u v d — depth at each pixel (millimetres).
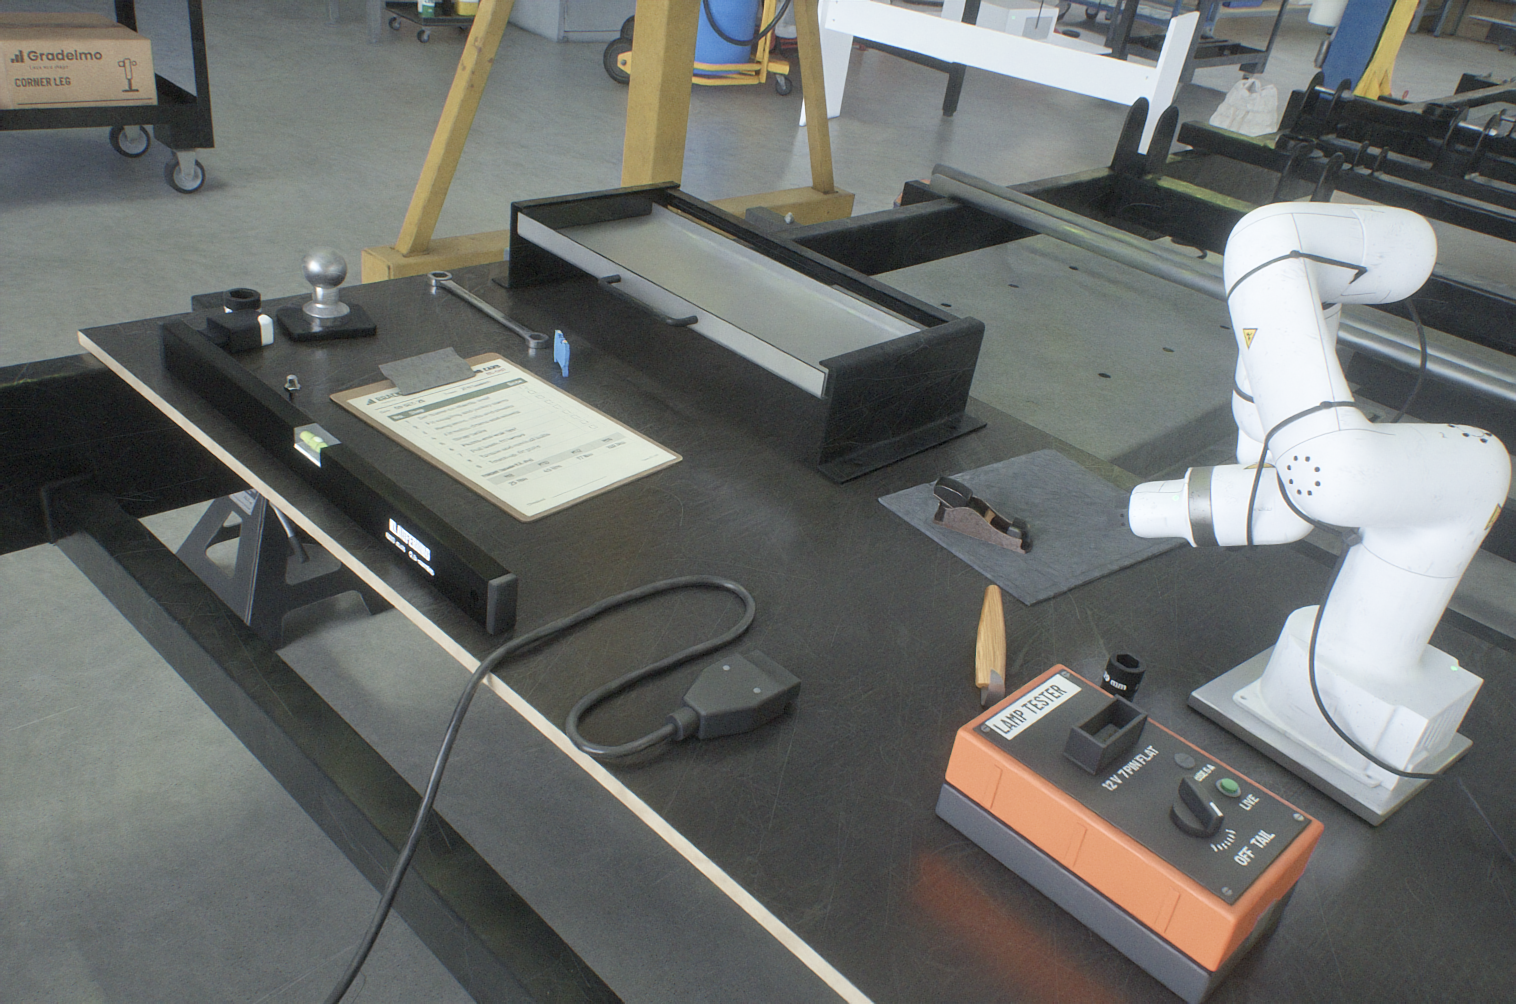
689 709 1000
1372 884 989
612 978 1505
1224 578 1355
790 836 934
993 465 1496
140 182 3504
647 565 1212
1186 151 3179
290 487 1238
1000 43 4813
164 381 1381
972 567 1298
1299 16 11198
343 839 1129
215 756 1718
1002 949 875
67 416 1416
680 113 2836
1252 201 3520
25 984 1401
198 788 1666
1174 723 1123
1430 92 8450
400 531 1144
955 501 1336
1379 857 1017
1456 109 3719
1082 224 2415
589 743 971
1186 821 871
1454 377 1987
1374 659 1065
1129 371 1989
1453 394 2360
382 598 2030
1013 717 952
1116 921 882
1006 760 912
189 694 1813
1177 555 1383
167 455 1519
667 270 1666
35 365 1404
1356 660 1071
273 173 3744
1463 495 981
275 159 3853
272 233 3345
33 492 1428
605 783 971
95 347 1433
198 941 1472
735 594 1192
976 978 851
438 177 2496
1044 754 921
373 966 1474
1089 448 1726
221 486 1588
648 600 1163
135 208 3339
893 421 1498
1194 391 1956
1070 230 2360
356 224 3501
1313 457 971
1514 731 1194
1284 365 995
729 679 1035
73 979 1413
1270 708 1124
